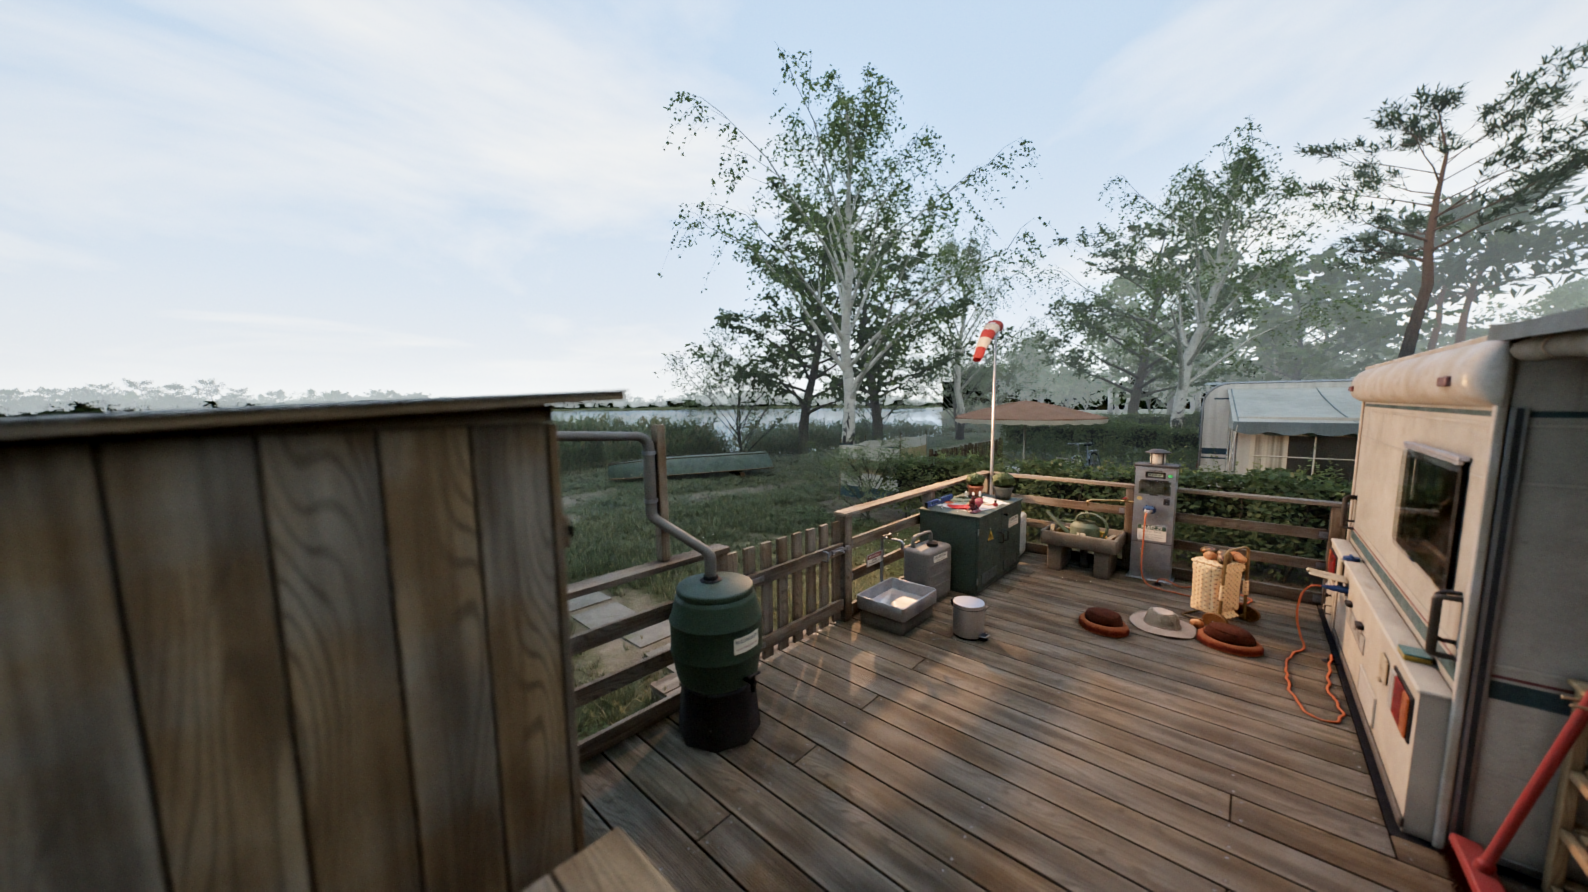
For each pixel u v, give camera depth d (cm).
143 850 51.3
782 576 259.7
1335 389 656.1
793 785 175.9
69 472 46.6
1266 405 613.2
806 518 740.3
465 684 72.0
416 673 67.6
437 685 69.5
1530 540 134.2
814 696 228.7
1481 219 1299.3
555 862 83.6
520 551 76.4
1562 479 130.1
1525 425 132.6
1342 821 159.0
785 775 180.6
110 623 48.9
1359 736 198.8
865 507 312.2
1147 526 368.8
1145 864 144.9
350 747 62.9
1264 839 152.8
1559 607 132.2
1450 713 145.9
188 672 52.7
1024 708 218.5
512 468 74.8
